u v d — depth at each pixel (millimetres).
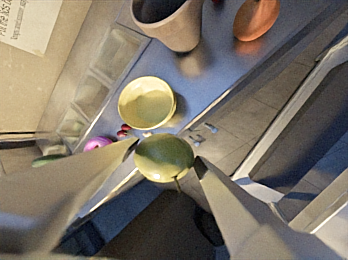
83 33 379
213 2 203
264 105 885
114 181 338
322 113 585
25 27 322
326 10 253
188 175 1165
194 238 766
